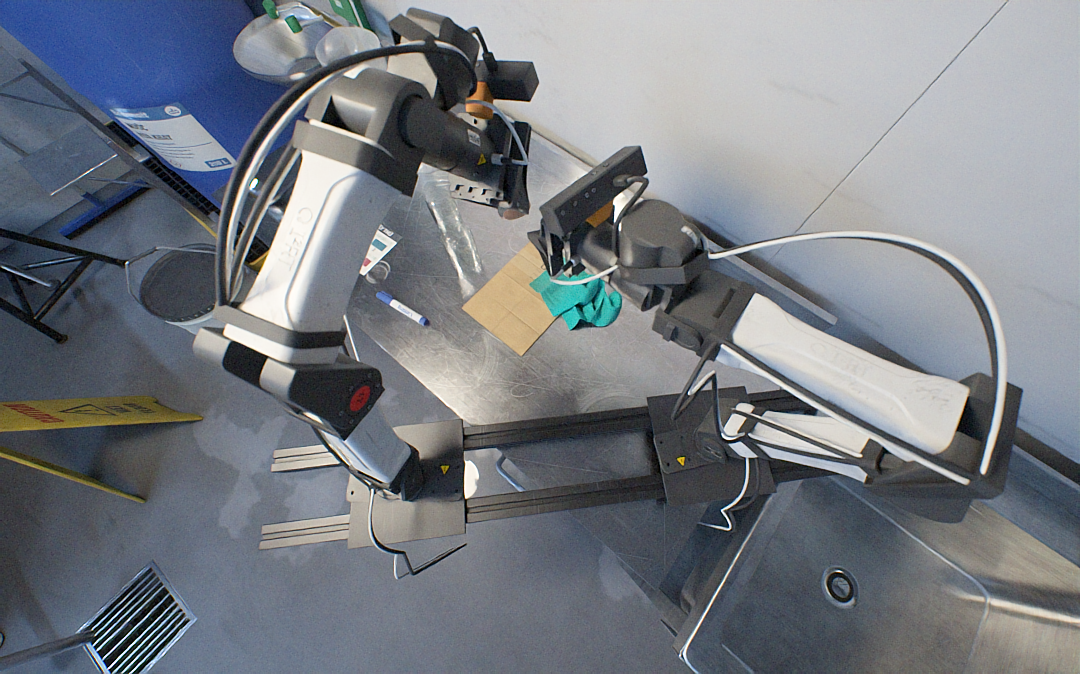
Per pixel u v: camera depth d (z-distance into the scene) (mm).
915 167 553
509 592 1433
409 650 1366
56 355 1760
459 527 663
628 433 769
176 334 1803
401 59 340
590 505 683
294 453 711
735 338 366
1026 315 601
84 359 1754
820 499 989
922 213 590
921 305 699
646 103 758
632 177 371
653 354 831
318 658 1355
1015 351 652
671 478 695
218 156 1380
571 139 970
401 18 327
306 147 295
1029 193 496
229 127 1326
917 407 314
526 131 460
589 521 710
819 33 513
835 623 891
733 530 668
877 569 932
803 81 564
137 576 1447
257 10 1623
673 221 354
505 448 757
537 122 1005
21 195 1910
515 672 1345
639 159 399
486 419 777
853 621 892
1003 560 810
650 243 346
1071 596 757
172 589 1429
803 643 876
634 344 840
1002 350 261
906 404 316
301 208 294
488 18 857
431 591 1432
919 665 863
